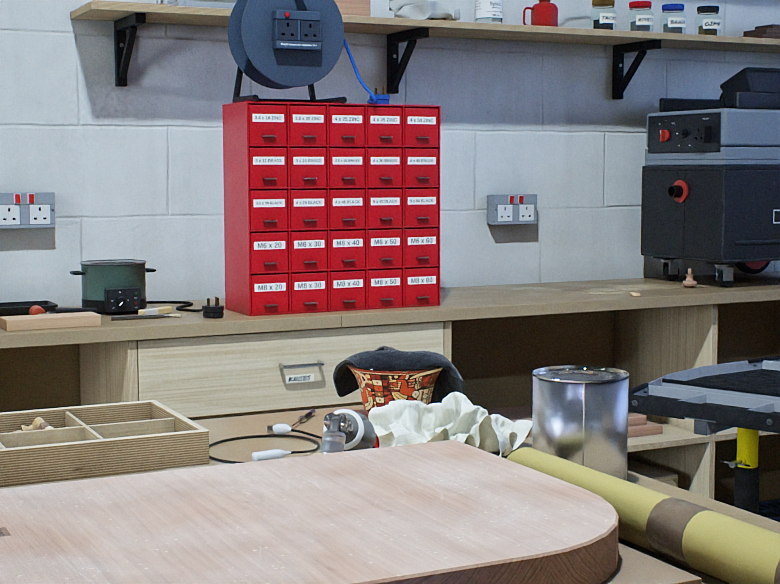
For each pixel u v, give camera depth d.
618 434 1.352
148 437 1.445
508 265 3.759
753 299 3.542
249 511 1.092
